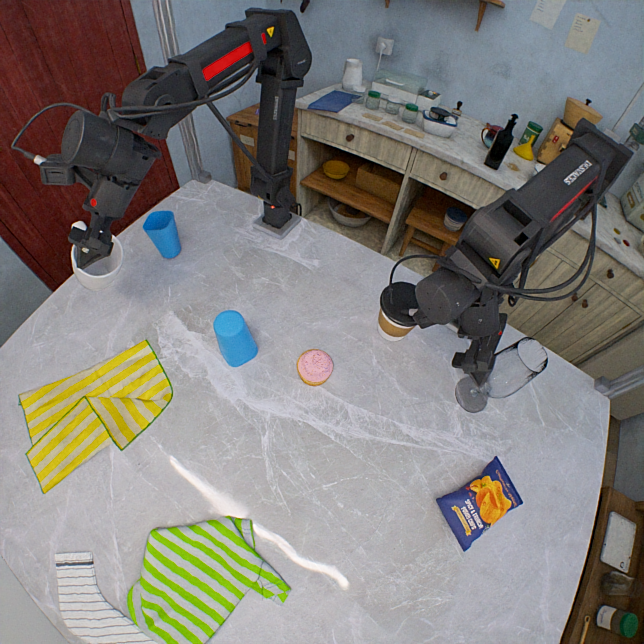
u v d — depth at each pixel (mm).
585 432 492
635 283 886
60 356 501
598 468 452
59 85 807
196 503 404
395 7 1072
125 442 435
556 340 1345
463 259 321
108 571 329
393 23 1143
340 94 1270
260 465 445
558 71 915
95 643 261
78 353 509
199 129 1584
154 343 536
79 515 365
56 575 307
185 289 603
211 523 373
